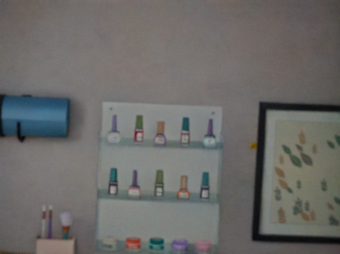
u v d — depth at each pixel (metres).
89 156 2.506
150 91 2.484
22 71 2.472
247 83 2.484
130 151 2.501
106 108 2.484
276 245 2.546
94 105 2.487
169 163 2.507
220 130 2.496
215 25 2.462
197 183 2.515
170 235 2.534
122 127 2.492
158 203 2.521
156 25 2.460
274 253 2.549
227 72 2.480
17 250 2.538
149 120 2.490
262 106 2.463
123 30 2.461
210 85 2.484
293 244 2.546
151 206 2.522
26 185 2.514
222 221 2.535
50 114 2.362
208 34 2.465
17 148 2.500
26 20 2.454
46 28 2.458
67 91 2.481
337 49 2.475
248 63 2.477
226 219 2.534
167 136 2.497
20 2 2.447
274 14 2.460
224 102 2.490
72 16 2.454
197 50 2.471
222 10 2.457
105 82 2.479
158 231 2.532
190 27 2.462
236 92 2.487
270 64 2.478
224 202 2.527
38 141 2.498
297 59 2.477
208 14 2.458
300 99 2.492
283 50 2.474
